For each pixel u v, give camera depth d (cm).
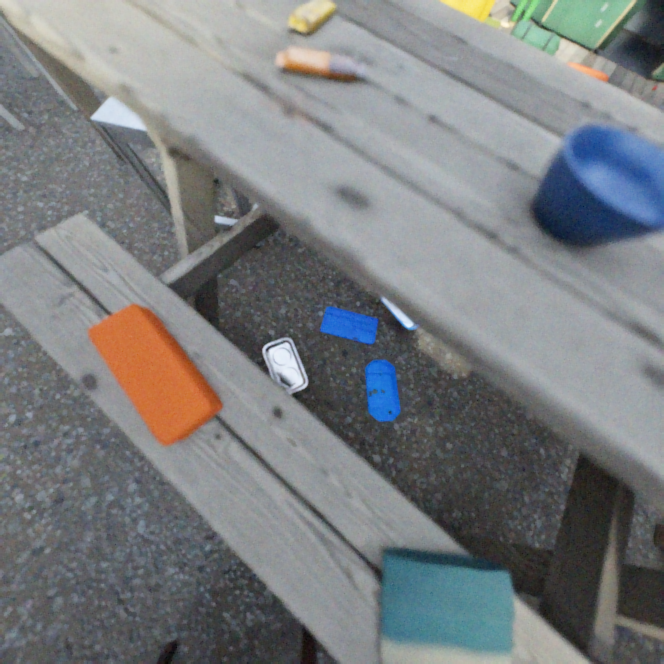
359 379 89.8
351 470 39.4
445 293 20.3
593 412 17.9
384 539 36.5
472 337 19.1
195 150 25.2
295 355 87.4
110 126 60.2
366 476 39.4
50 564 61.9
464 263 21.8
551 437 90.5
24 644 56.5
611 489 48.4
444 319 19.5
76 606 59.8
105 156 115.0
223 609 62.7
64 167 109.7
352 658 31.4
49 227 97.5
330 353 92.2
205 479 36.6
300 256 107.3
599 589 41.0
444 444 84.9
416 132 28.6
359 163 25.3
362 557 36.6
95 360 40.9
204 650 59.7
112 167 113.1
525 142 30.8
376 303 103.0
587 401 18.2
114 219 102.6
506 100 34.3
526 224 24.9
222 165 23.8
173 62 27.9
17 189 102.3
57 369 78.8
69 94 87.1
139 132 60.6
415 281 20.4
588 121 35.0
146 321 39.6
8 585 59.7
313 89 29.4
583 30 235.9
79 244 48.5
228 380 42.3
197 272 56.5
